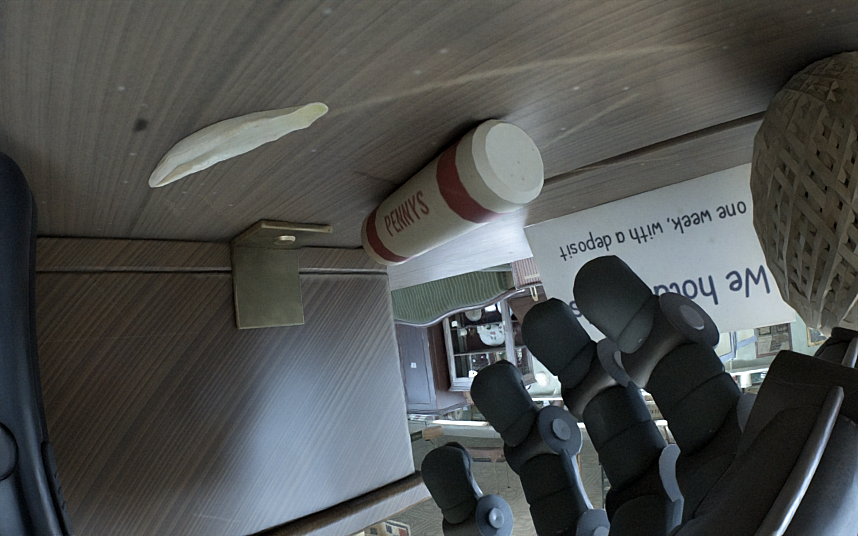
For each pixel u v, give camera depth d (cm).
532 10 5.4
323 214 14.5
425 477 11.1
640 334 8.1
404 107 8.1
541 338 10.7
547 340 10.6
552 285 20.7
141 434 11.9
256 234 14.4
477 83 7.5
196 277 14.5
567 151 11.3
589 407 9.7
